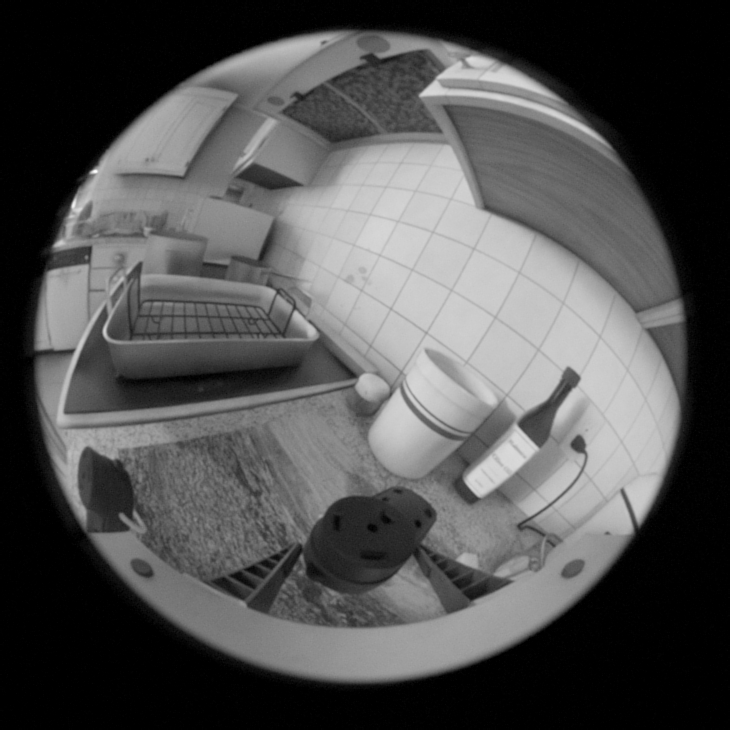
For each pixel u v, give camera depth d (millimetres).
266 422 250
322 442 265
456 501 258
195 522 95
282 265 794
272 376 325
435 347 417
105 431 79
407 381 272
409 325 452
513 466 215
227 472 160
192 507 105
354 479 233
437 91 69
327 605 78
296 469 209
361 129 392
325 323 593
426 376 236
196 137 434
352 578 55
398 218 448
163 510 81
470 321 367
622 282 114
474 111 79
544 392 273
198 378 231
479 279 347
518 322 305
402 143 401
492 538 195
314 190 666
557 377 256
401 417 259
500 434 328
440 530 200
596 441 179
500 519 237
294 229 744
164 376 188
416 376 255
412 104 203
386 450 271
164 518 75
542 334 275
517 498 283
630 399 123
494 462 239
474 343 364
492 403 246
